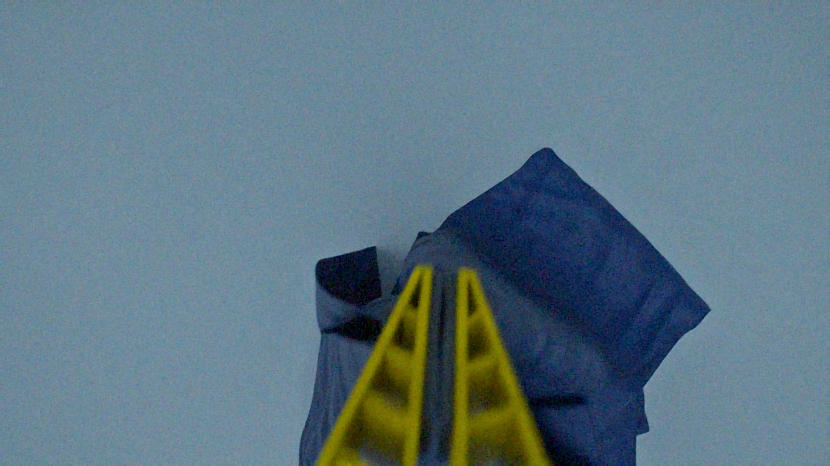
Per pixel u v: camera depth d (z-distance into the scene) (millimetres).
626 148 413
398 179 406
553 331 246
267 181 406
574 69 433
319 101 425
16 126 420
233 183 406
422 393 83
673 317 362
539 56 436
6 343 373
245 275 386
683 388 363
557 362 265
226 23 446
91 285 384
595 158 411
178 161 411
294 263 388
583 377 308
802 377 365
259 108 424
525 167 399
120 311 379
